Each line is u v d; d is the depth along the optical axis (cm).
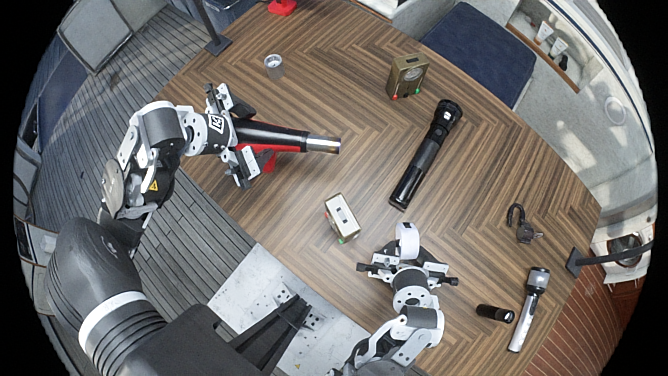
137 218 35.1
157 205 37.2
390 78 59.1
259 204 58.8
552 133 120.6
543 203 57.9
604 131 87.2
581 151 109.7
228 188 59.7
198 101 64.9
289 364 80.0
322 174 60.1
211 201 140.7
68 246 15.5
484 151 61.0
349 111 63.3
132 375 11.1
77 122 156.6
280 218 58.1
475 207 58.1
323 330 81.8
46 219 138.6
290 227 57.7
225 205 58.8
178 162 34.7
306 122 62.9
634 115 60.3
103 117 155.7
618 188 88.2
